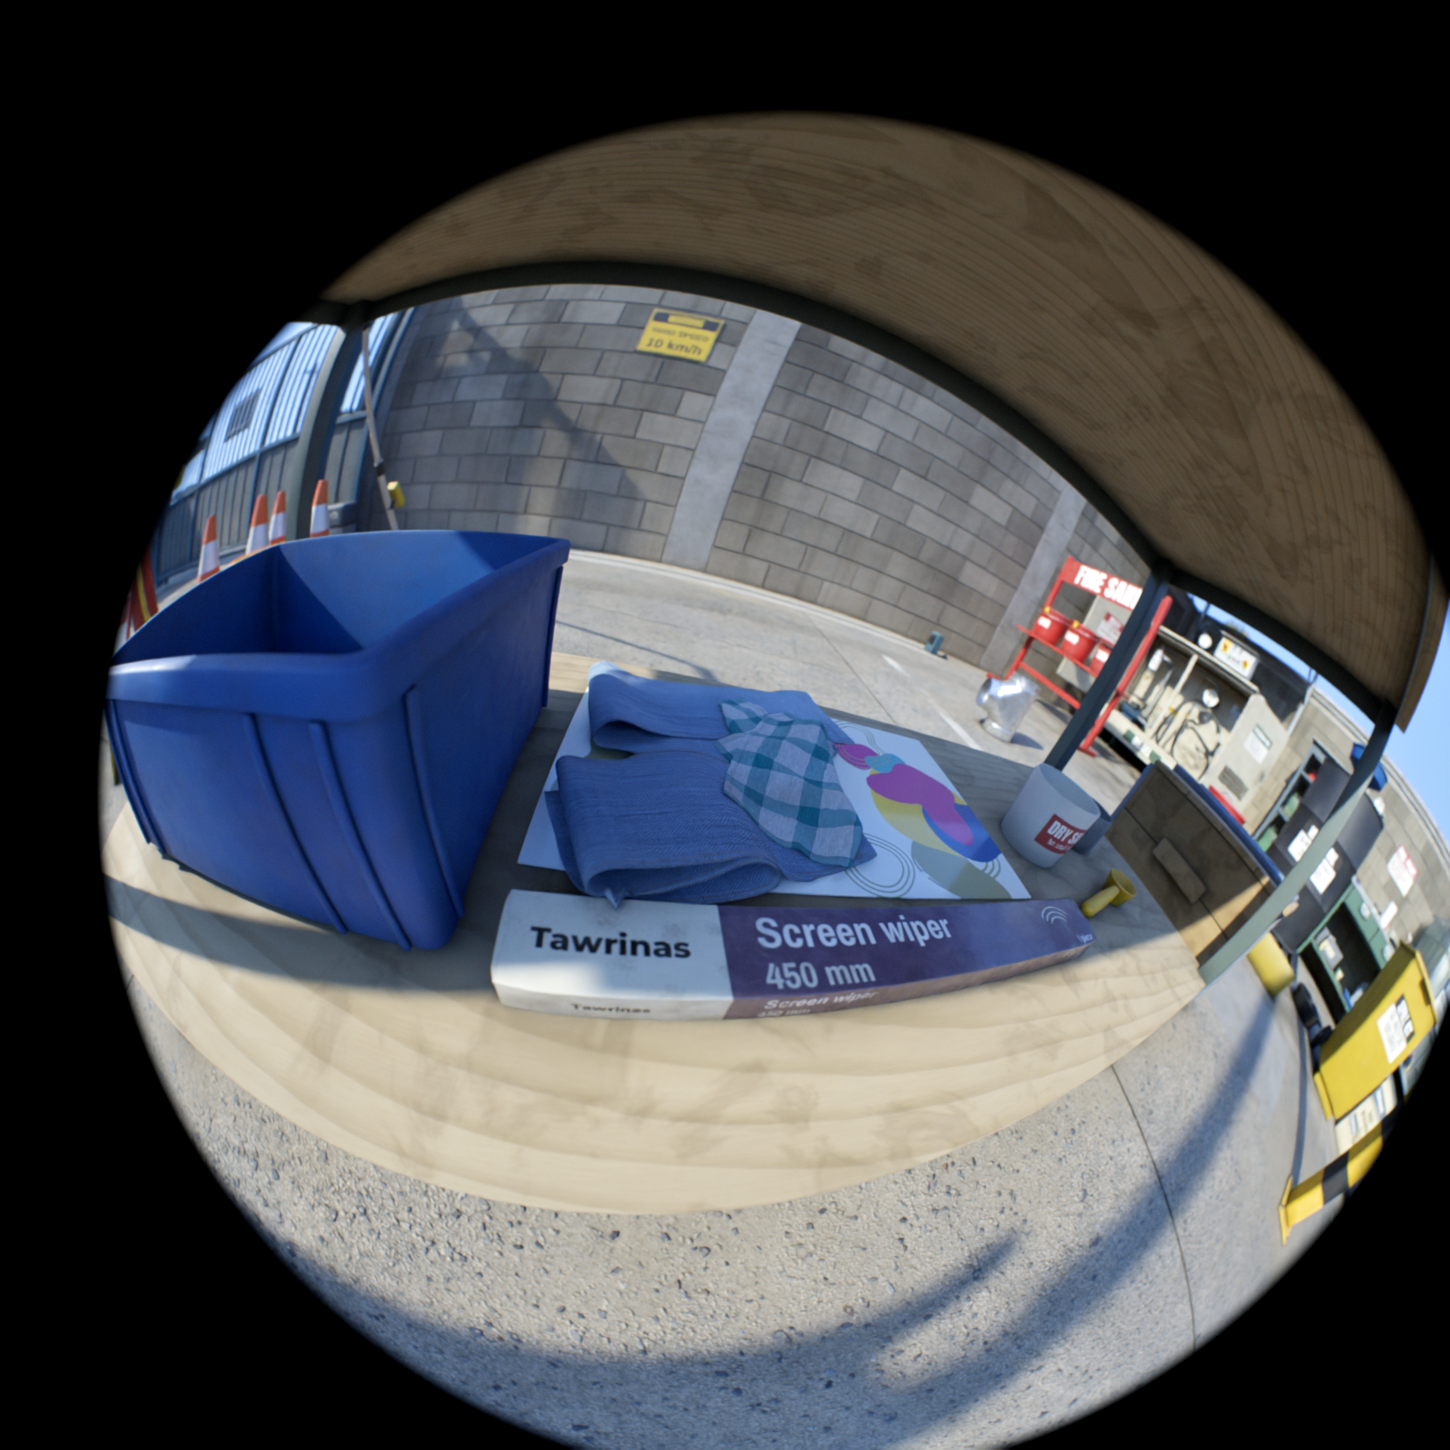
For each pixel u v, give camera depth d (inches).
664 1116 6.23
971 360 11.06
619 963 7.40
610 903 8.40
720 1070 7.39
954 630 123.99
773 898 11.73
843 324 10.80
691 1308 6.48
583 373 57.46
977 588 115.41
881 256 5.43
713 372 65.40
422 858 5.36
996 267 4.07
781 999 8.16
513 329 40.91
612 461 75.71
